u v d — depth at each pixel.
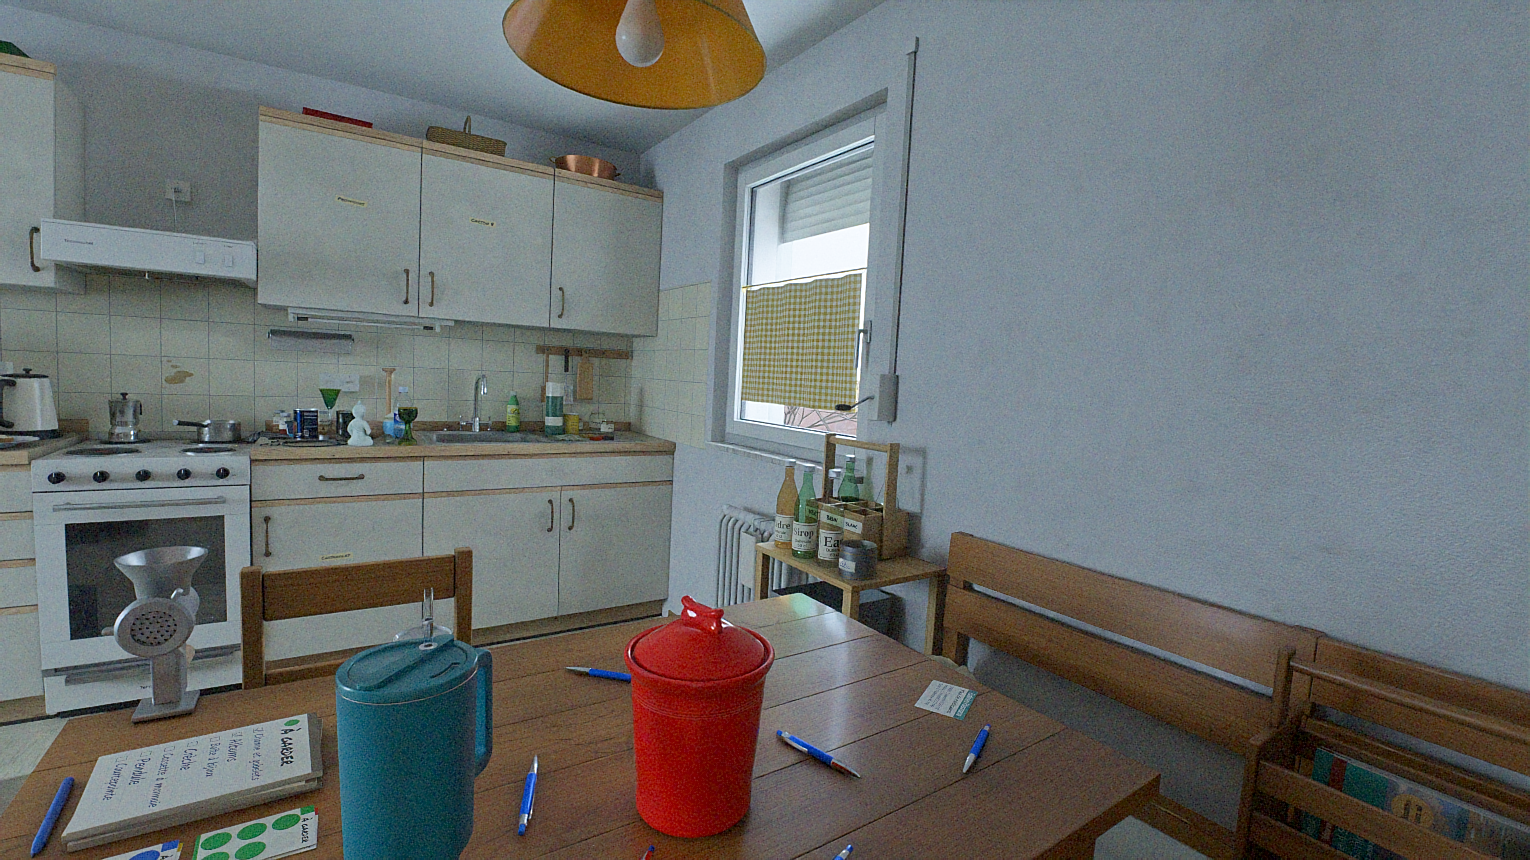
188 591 0.852
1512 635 0.899
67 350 2.328
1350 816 0.815
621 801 0.730
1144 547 1.336
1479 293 0.929
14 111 1.975
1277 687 0.942
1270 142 1.148
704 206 2.915
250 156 2.582
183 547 0.880
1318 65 1.087
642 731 0.677
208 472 2.151
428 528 2.573
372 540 2.464
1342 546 1.065
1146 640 1.279
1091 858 0.854
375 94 2.805
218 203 2.539
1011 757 0.859
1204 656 1.191
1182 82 1.270
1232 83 1.197
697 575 2.968
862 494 2.051
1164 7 1.296
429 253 2.700
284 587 1.136
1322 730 1.041
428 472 2.554
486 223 2.814
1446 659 0.957
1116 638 1.383
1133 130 1.352
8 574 1.901
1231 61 1.198
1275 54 1.139
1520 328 0.894
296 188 2.421
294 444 2.364
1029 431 1.561
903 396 1.905
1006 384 1.614
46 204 2.040
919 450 1.853
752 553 2.249
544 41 0.789
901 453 1.912
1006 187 1.612
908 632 1.887
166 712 0.825
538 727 0.871
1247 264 1.181
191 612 0.818
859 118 2.164
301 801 0.692
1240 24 1.184
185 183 2.442
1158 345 1.314
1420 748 0.979
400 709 0.460
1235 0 1.190
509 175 2.849
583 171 3.077
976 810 0.746
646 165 3.452
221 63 2.499
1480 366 0.929
